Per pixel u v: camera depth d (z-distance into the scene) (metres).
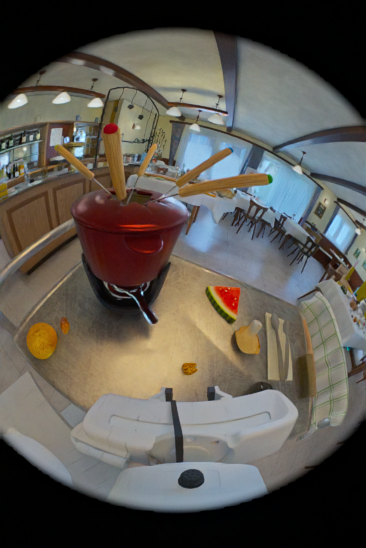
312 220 3.746
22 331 0.182
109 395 0.115
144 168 0.226
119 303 0.291
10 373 0.410
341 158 0.822
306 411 0.150
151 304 0.304
